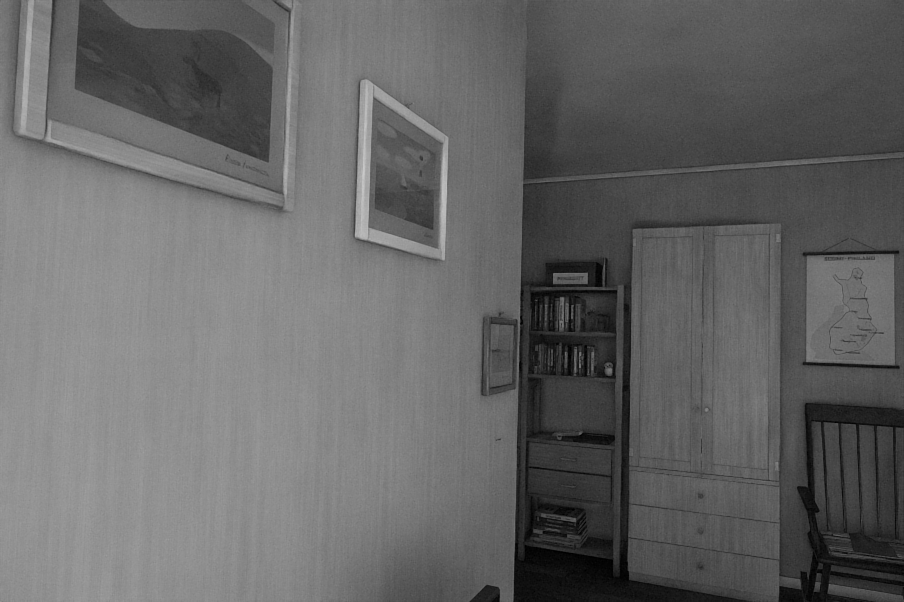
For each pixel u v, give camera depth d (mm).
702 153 3834
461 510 1519
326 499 1013
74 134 604
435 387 1381
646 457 3792
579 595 3599
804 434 3817
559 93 2947
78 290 627
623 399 4205
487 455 1677
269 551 889
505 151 1791
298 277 944
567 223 4461
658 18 2229
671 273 3792
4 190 563
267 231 881
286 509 922
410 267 1270
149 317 704
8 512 568
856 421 3507
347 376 1066
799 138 3500
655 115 3202
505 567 1817
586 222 4408
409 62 1260
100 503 651
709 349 3681
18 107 564
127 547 680
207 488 783
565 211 4471
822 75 2666
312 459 979
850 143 3562
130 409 682
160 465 719
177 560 742
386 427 1187
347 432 1067
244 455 842
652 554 3744
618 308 3967
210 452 787
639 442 3813
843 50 2433
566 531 4061
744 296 3628
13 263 570
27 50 565
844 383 3749
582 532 4099
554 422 4422
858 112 3081
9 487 569
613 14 2210
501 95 1757
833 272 3799
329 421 1019
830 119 3188
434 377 1376
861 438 3701
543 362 4180
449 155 1440
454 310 1472
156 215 711
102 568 653
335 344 1033
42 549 596
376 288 1150
